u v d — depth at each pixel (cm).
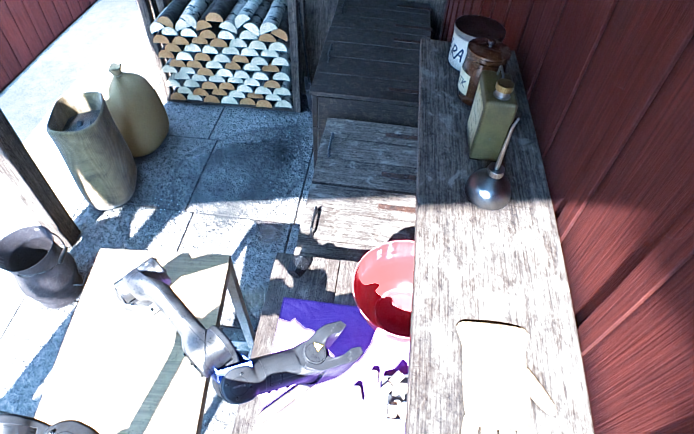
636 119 51.5
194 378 111.2
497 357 56.4
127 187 237.6
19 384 180.5
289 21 250.8
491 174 70.7
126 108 239.3
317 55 302.6
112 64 232.8
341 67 210.8
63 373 109.4
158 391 108.5
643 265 47.0
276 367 77.4
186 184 257.9
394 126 200.3
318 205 169.6
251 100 295.1
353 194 173.8
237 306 154.9
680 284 41.5
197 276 130.0
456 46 95.8
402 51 222.7
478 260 66.9
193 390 109.3
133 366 112.0
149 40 268.9
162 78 291.2
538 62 89.2
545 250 68.6
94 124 202.8
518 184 77.3
